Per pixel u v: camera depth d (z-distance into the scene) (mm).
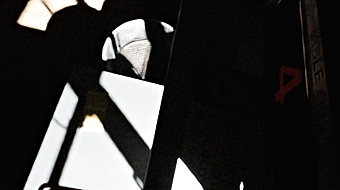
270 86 435
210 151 440
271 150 385
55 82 1962
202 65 514
